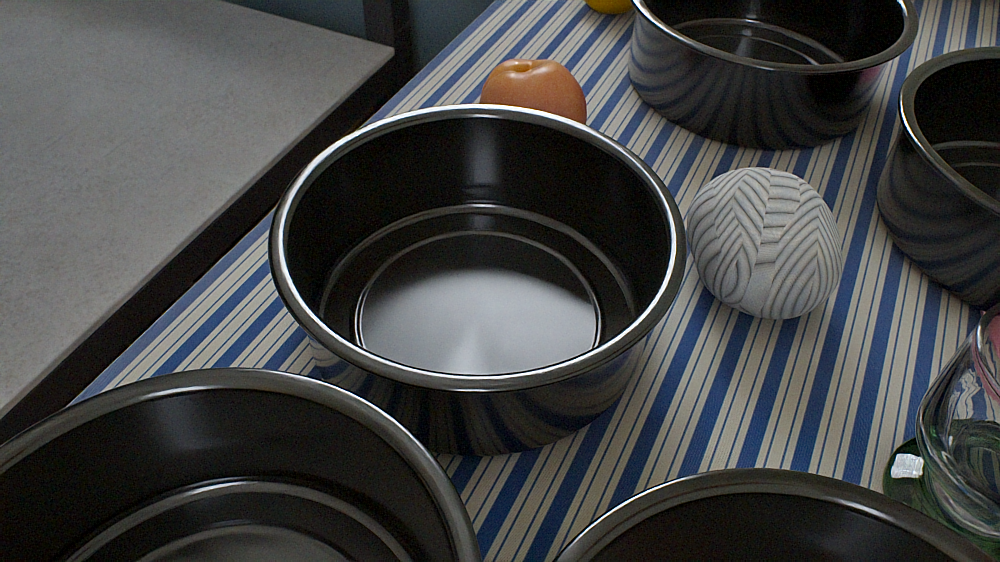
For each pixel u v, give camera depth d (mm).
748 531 343
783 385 451
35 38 1128
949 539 303
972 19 757
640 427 430
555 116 492
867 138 618
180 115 1003
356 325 472
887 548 321
